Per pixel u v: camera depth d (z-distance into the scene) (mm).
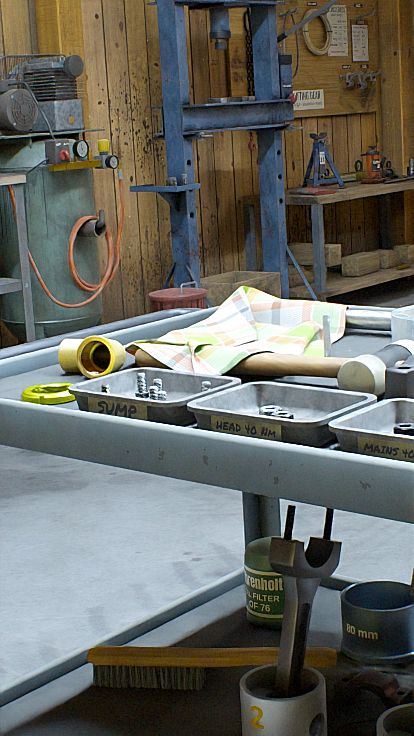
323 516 3348
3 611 2833
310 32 6658
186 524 3350
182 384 1158
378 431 920
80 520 3434
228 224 6315
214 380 1134
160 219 5930
